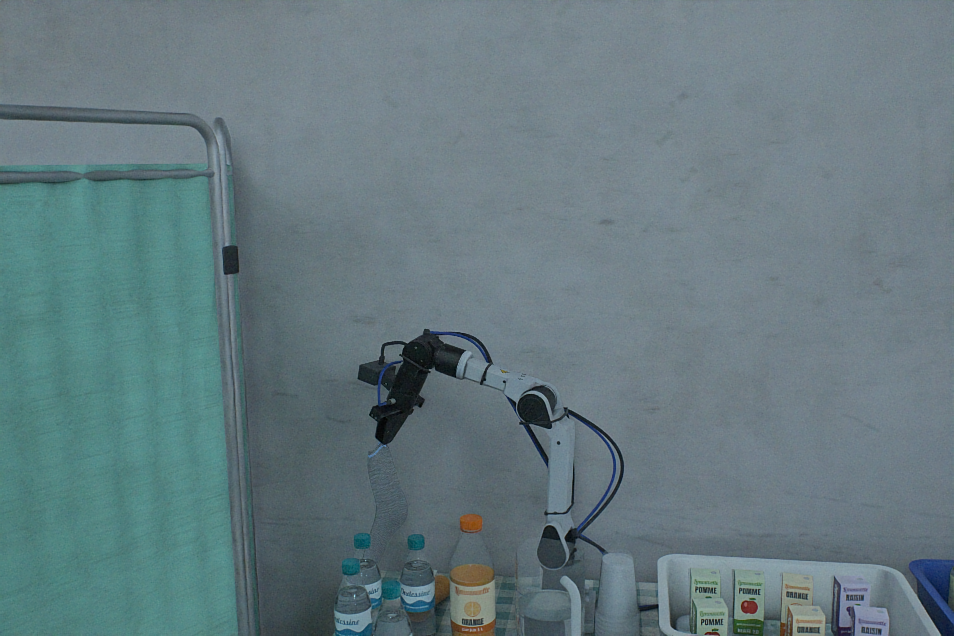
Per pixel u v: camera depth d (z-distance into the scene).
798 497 1.922
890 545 1.910
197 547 1.449
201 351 1.433
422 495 2.044
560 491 1.737
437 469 2.029
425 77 1.895
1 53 2.022
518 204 1.909
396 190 1.942
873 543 1.914
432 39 1.881
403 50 1.893
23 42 2.011
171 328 1.377
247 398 2.068
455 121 1.901
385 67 1.904
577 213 1.895
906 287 1.823
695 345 1.903
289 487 2.088
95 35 1.984
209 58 1.956
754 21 1.786
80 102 2.014
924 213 1.796
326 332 2.015
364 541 1.677
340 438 2.050
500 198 1.913
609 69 1.840
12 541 1.173
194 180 1.395
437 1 1.867
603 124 1.859
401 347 1.996
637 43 1.824
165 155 2.004
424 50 1.887
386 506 1.926
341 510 2.078
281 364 2.043
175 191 1.369
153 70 1.978
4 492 1.160
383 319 1.992
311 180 1.966
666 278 1.889
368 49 1.903
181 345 1.394
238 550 1.524
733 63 1.804
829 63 1.778
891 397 1.862
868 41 1.761
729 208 1.849
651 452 1.952
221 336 1.467
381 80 1.910
